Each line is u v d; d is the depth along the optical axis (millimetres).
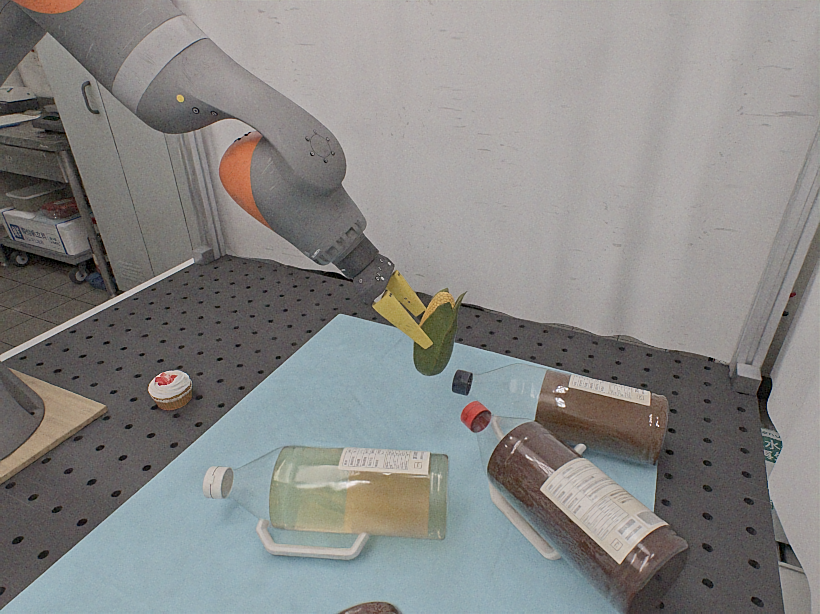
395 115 1068
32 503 746
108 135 2214
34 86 3066
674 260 964
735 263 929
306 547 654
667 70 844
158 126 666
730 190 883
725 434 846
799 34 759
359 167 1168
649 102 870
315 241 716
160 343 1085
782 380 854
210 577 646
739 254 920
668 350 2155
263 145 673
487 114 997
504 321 1144
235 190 702
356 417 886
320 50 1085
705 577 641
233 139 1284
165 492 757
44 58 2168
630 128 899
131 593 631
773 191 856
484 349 1054
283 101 661
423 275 1234
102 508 736
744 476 786
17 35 661
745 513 719
